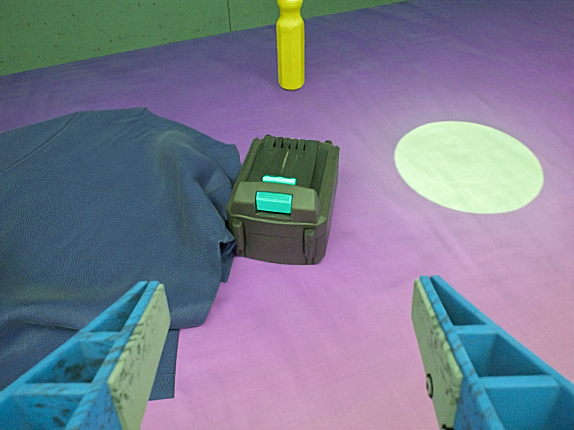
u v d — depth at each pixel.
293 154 0.374
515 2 0.737
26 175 0.457
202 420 0.293
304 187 0.341
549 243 0.389
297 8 0.494
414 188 0.438
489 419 0.062
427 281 0.096
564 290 0.356
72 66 0.613
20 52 1.319
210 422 0.292
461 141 0.487
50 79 0.591
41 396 0.070
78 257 0.384
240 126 0.512
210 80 0.581
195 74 0.592
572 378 0.307
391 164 0.463
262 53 0.627
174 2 1.387
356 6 1.614
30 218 0.416
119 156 0.475
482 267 0.373
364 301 0.353
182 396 0.304
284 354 0.324
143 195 0.434
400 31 0.668
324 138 0.494
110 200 0.430
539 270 0.370
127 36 1.401
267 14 1.517
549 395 0.068
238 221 0.353
